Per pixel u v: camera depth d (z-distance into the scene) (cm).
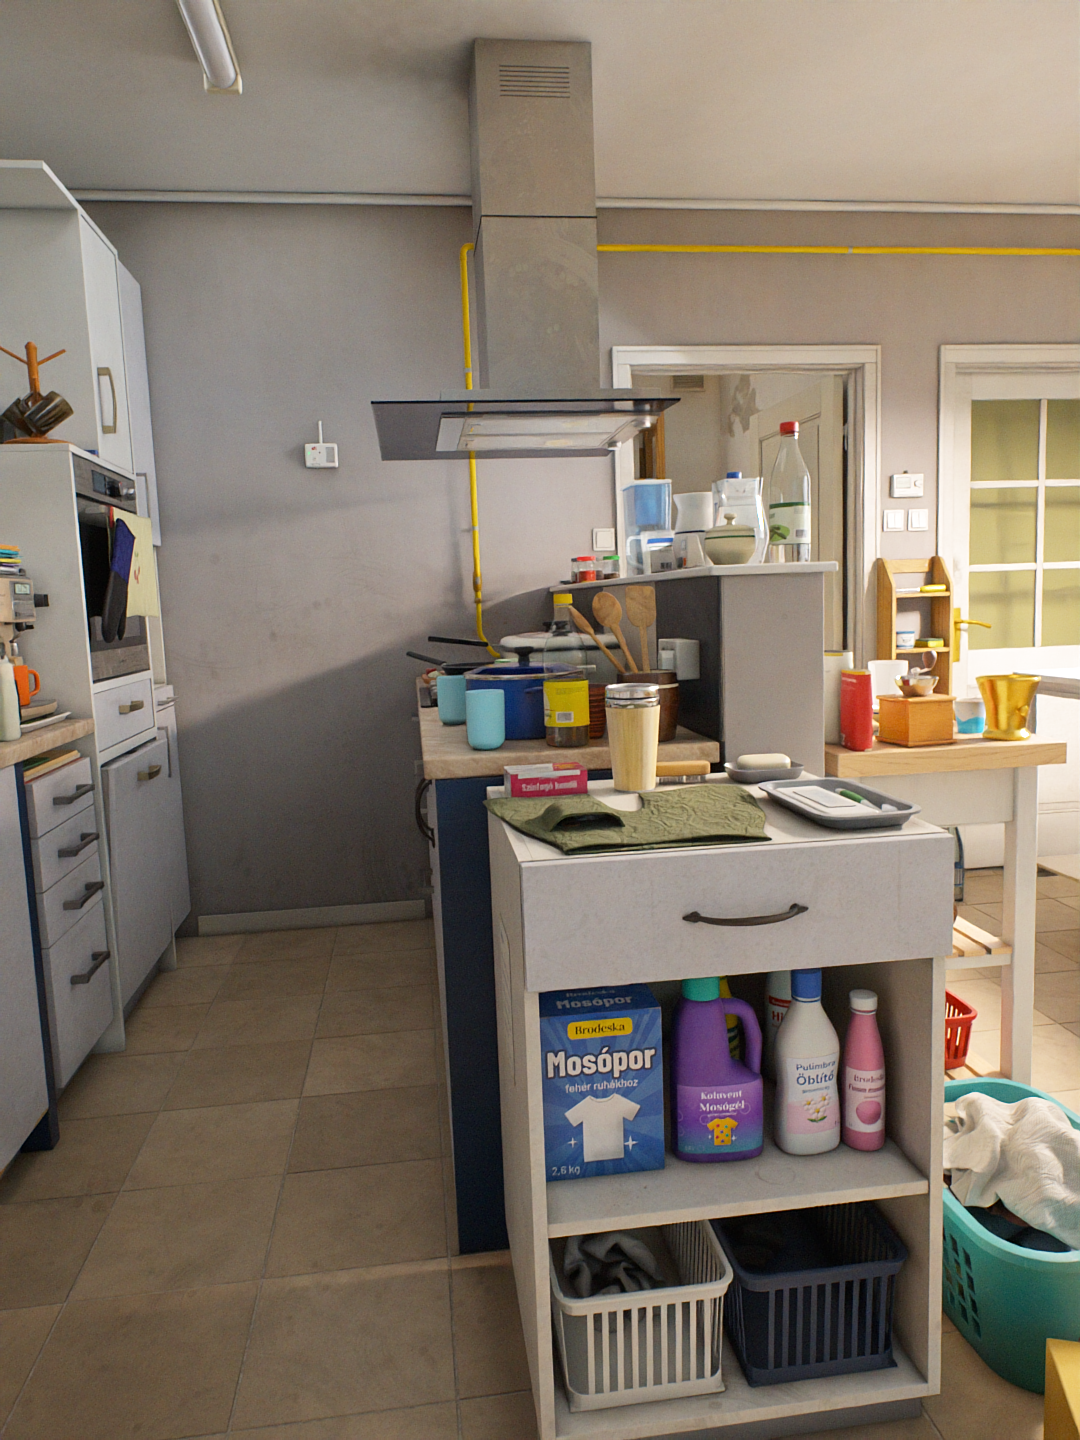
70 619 257.5
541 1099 124.0
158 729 329.3
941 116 302.8
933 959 128.9
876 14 247.8
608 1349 132.6
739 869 121.8
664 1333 133.4
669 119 298.3
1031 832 196.3
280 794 365.7
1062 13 250.3
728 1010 138.7
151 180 327.1
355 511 357.6
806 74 275.3
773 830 130.8
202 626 355.2
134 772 284.7
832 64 270.5
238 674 358.8
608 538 369.4
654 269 361.8
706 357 366.6
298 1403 149.2
